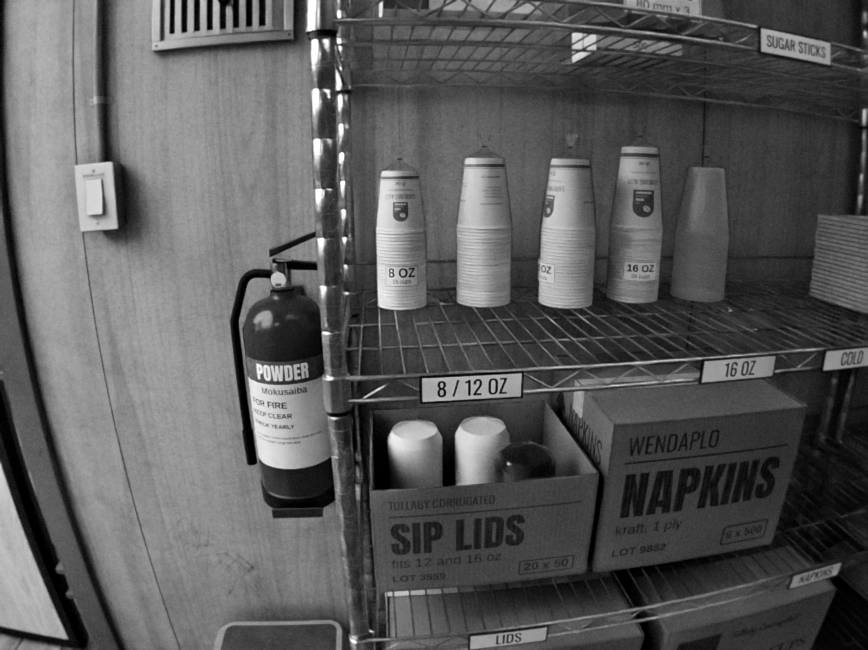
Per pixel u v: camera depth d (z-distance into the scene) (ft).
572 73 3.074
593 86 3.177
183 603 3.856
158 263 3.183
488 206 2.735
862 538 3.816
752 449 2.529
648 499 2.554
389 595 2.997
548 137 3.235
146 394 3.388
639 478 2.516
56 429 3.382
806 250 3.618
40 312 3.167
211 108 2.985
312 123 1.701
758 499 2.625
